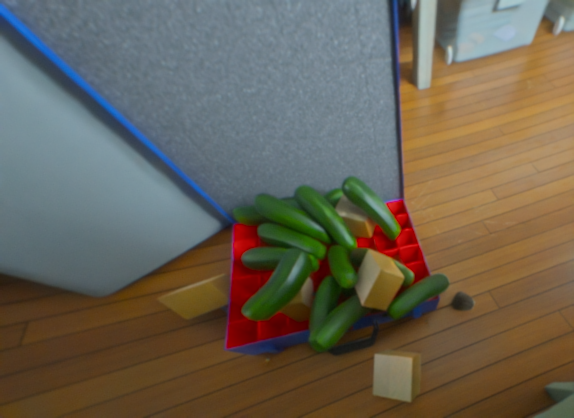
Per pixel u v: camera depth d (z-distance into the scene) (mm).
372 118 378
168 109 323
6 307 447
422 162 667
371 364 408
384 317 414
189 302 381
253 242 459
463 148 696
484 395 389
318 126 369
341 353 404
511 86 838
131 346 419
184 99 317
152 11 264
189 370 402
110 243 410
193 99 319
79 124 336
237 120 343
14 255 355
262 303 299
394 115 382
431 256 521
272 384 392
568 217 576
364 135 395
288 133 368
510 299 473
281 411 374
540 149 692
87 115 337
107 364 406
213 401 381
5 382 395
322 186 453
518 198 606
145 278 479
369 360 411
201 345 421
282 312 360
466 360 414
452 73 875
